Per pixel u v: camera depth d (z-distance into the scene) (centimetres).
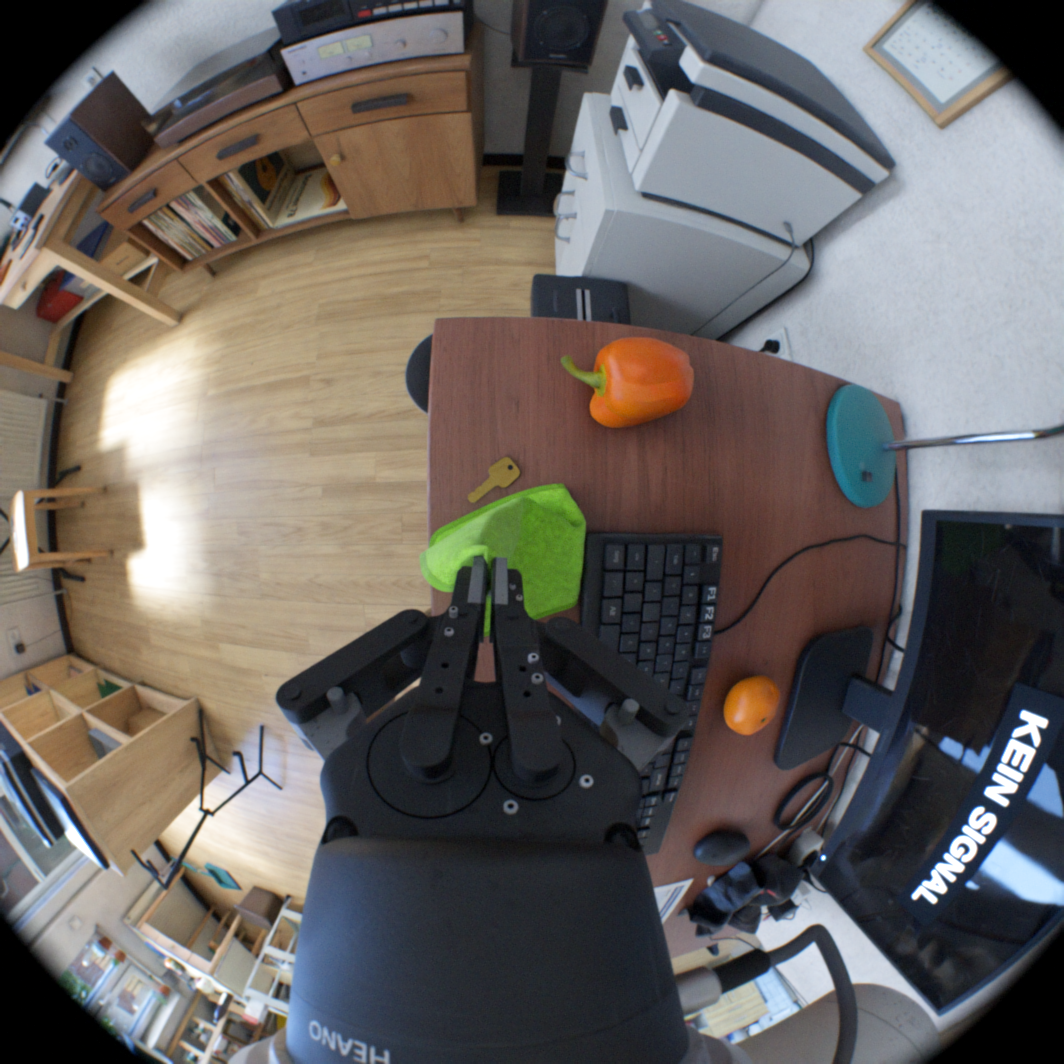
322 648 100.1
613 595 28.9
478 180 77.6
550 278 61.4
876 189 23.9
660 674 29.9
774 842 37.3
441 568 16.8
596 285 62.4
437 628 11.9
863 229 31.3
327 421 96.0
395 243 93.2
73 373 71.5
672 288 64.7
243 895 100.3
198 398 88.7
